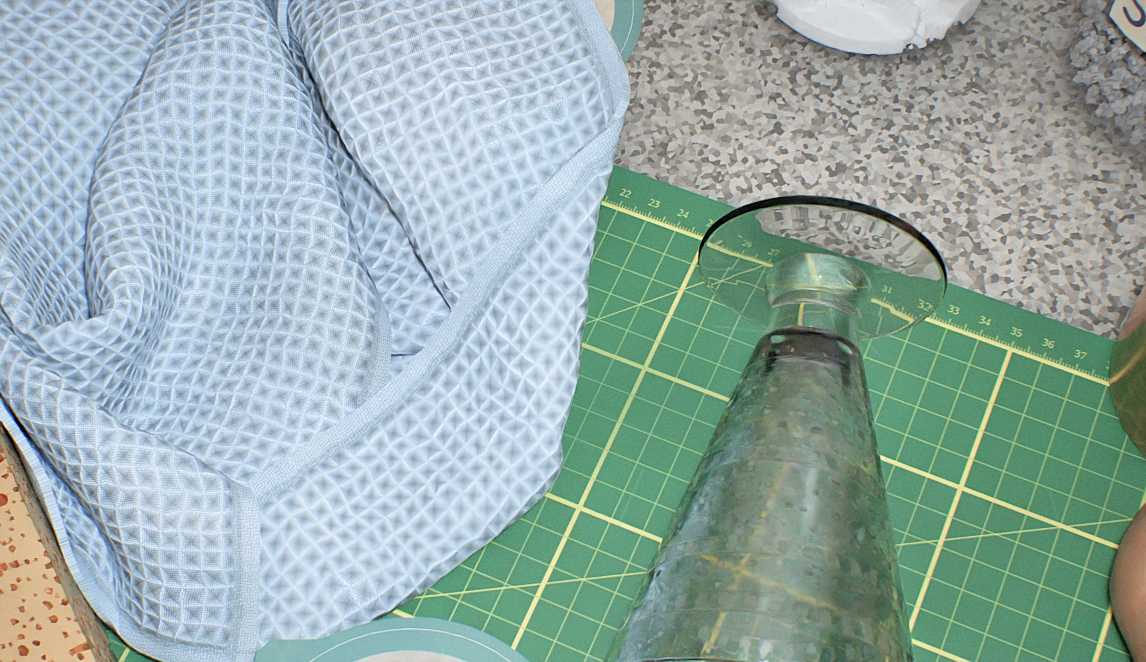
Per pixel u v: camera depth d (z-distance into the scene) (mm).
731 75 598
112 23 556
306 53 535
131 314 489
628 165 581
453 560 499
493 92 514
